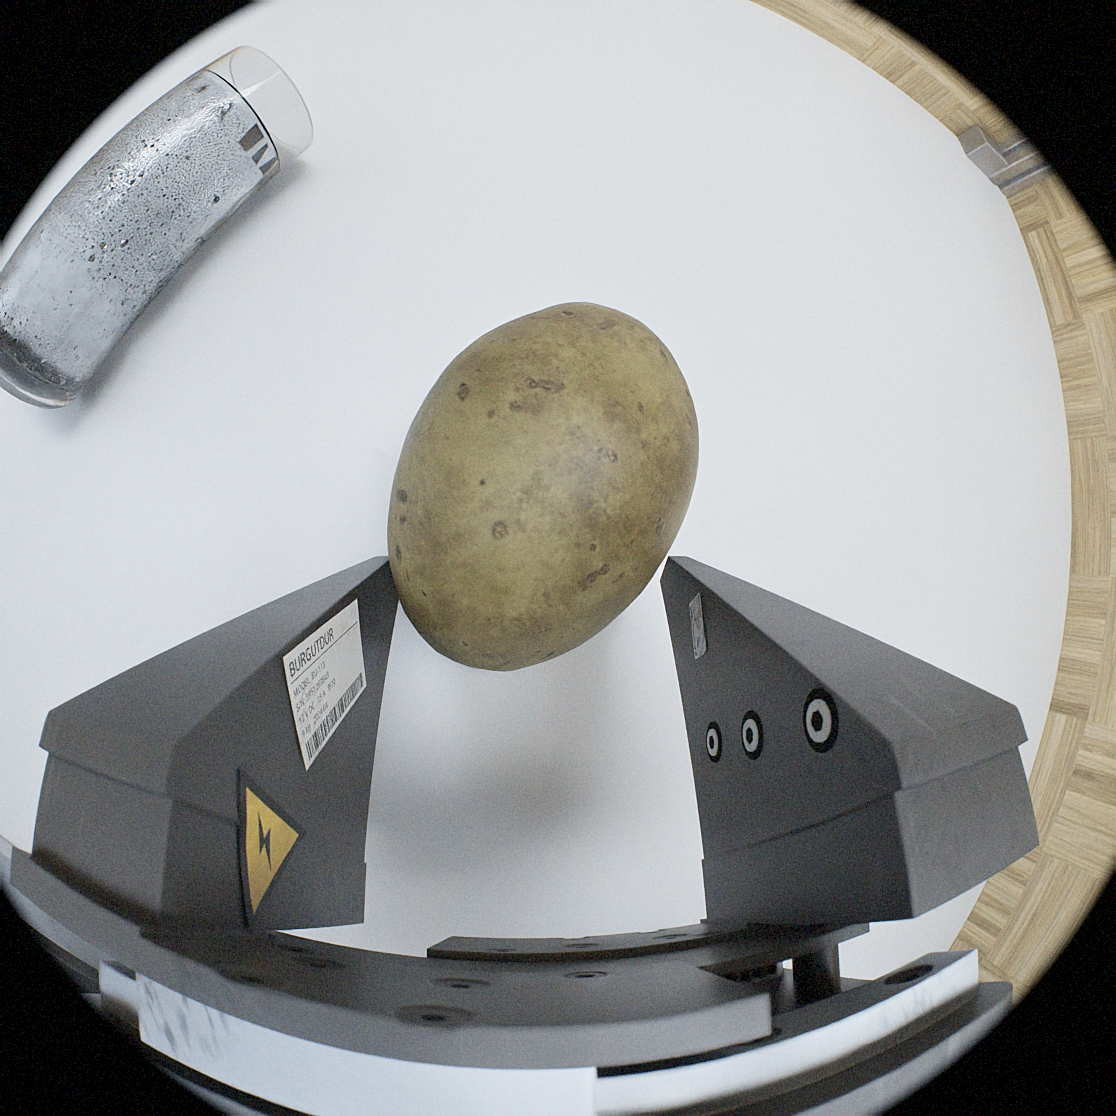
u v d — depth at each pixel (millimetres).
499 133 147
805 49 181
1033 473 219
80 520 123
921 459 190
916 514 190
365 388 144
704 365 165
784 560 174
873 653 60
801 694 58
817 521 177
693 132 163
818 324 176
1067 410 235
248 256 132
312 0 116
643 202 159
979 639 206
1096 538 211
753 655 73
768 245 171
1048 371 231
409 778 151
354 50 129
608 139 155
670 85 160
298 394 140
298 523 142
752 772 70
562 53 149
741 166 168
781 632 70
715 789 85
